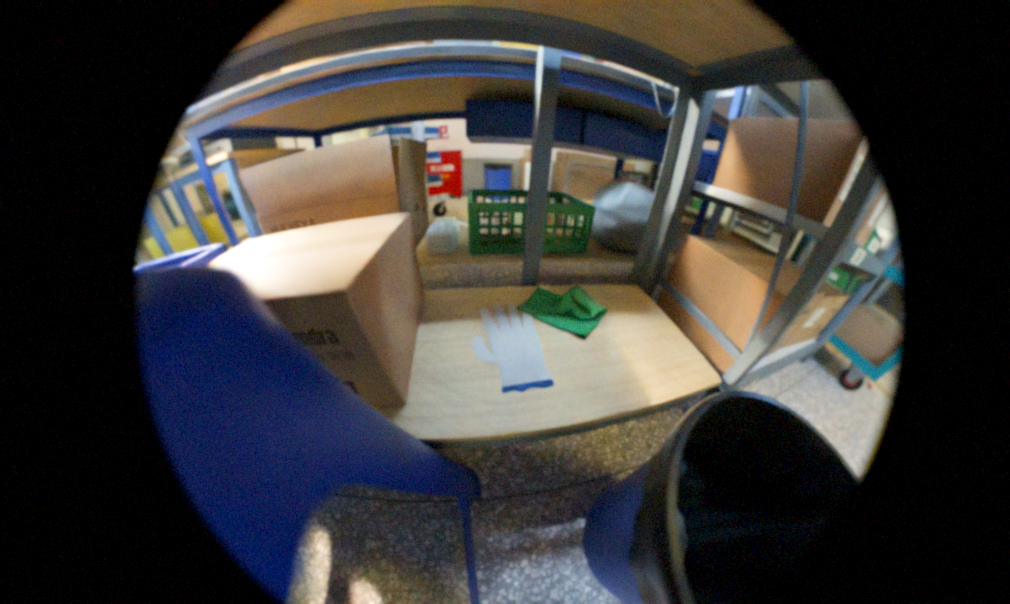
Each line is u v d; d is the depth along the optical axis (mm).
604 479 348
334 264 200
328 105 469
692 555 201
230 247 660
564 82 395
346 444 76
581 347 398
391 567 202
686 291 507
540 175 454
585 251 745
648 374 348
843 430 311
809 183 191
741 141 291
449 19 202
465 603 177
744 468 190
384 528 249
